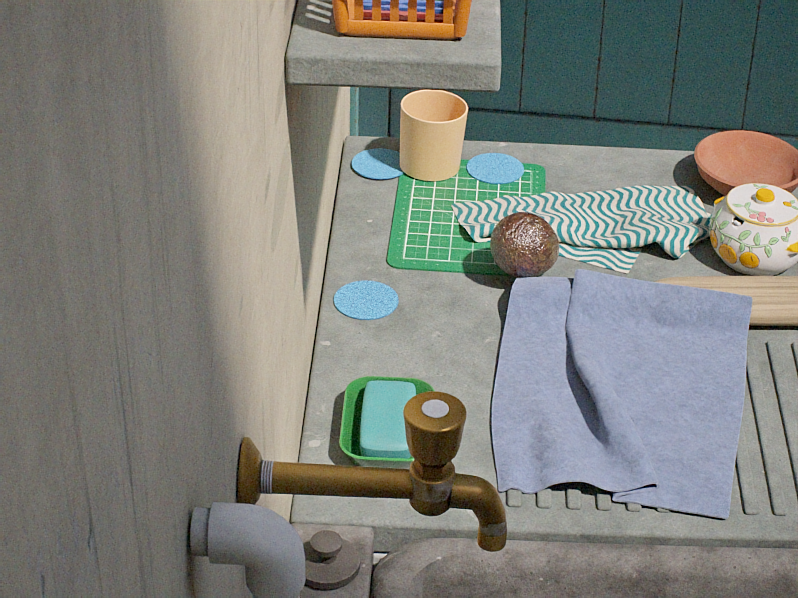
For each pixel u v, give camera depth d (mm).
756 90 3128
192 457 887
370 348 1693
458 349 1695
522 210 1887
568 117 3211
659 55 3111
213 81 898
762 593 1450
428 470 1090
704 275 1813
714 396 1627
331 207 1901
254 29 1073
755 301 1720
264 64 1140
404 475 1105
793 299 1723
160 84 734
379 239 1858
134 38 667
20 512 509
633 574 1446
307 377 1649
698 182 1975
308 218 1580
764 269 1791
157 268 751
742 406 1613
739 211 1788
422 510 1107
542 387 1634
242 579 1148
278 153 1261
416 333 1716
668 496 1505
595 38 3107
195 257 866
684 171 1995
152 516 763
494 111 3224
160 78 733
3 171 475
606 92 3173
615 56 3124
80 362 594
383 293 1769
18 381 502
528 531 1479
